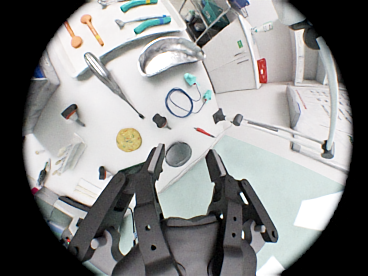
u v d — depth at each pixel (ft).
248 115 1.228
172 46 0.380
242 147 0.832
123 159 0.507
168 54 0.418
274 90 1.298
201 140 0.925
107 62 0.229
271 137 0.662
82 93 0.199
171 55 0.433
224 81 2.887
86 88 0.208
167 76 0.496
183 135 0.762
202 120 0.831
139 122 0.510
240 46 1.260
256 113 1.134
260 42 1.023
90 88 0.227
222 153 0.943
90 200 0.312
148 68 0.399
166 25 0.272
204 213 0.487
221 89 3.370
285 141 0.495
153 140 0.615
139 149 0.568
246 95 1.953
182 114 0.682
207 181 0.751
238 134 1.048
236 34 1.008
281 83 1.328
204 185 0.729
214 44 1.778
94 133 0.326
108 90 0.311
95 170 0.364
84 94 0.211
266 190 0.358
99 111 0.316
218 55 2.084
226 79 2.727
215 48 1.902
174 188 0.858
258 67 1.453
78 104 0.201
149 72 0.416
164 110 0.586
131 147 0.495
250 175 0.545
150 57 0.361
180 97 0.617
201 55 0.478
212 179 0.218
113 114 0.384
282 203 0.200
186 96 0.642
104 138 0.382
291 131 0.262
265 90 1.570
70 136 0.196
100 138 0.363
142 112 0.499
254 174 0.526
